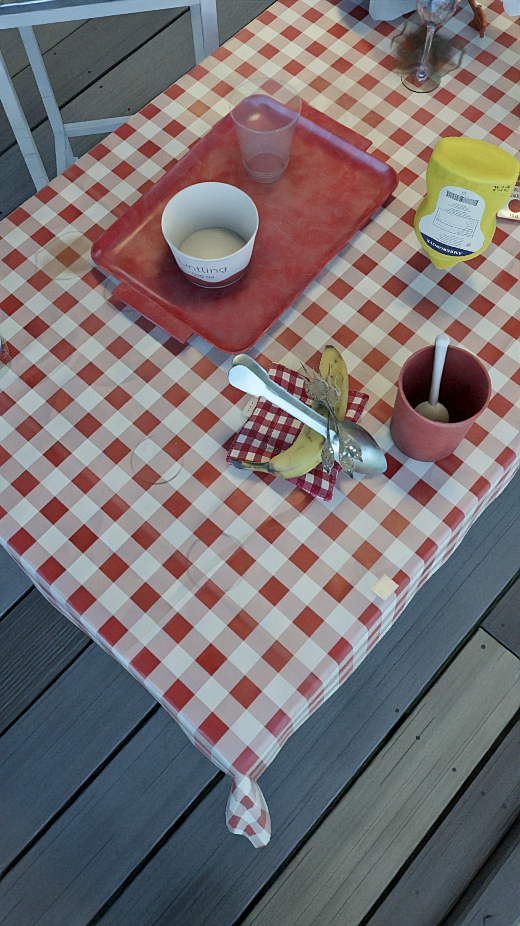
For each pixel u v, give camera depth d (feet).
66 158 5.885
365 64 3.738
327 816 4.744
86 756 4.887
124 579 2.820
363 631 2.741
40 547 2.870
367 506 2.908
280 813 4.751
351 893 4.577
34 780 4.840
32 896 4.607
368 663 5.072
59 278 3.311
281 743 2.914
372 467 2.904
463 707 4.954
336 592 2.789
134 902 4.587
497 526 5.400
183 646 2.727
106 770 4.859
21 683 5.060
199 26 5.298
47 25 7.298
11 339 3.203
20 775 4.853
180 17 7.299
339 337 3.180
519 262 3.298
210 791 4.813
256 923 4.529
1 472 2.983
